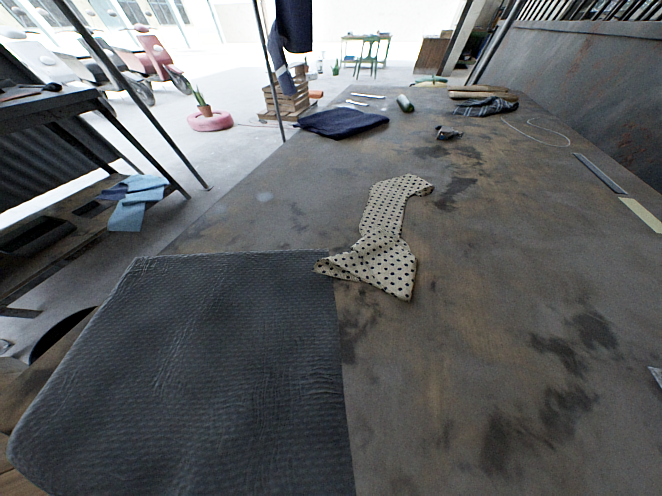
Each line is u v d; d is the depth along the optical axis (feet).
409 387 0.596
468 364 0.633
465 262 0.898
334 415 0.555
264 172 1.472
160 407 0.566
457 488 0.467
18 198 3.877
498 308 0.753
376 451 0.509
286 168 1.507
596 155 1.560
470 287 0.814
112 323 0.738
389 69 18.234
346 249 0.961
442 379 0.608
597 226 1.036
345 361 0.645
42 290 3.433
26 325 3.032
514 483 0.470
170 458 0.502
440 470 0.486
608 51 2.440
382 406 0.568
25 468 0.500
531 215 1.103
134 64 12.290
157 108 11.018
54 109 2.710
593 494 0.457
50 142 4.057
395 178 1.357
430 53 15.074
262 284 0.837
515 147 1.681
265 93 8.763
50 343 2.316
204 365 0.610
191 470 0.468
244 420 0.534
